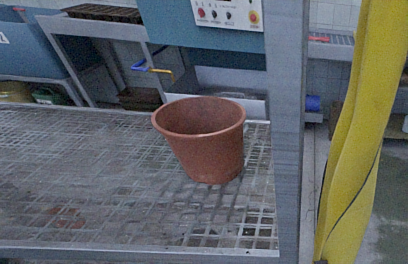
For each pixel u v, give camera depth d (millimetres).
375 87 279
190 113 527
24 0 2079
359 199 329
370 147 320
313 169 2212
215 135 428
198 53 2350
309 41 1958
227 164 499
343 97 2713
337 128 436
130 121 712
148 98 2259
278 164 272
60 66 1969
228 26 1688
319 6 2131
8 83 2360
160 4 1643
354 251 421
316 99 2391
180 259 417
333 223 449
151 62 1915
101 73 2505
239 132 481
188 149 444
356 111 312
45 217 443
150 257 412
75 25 1737
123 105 2309
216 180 517
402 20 237
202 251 409
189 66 2467
